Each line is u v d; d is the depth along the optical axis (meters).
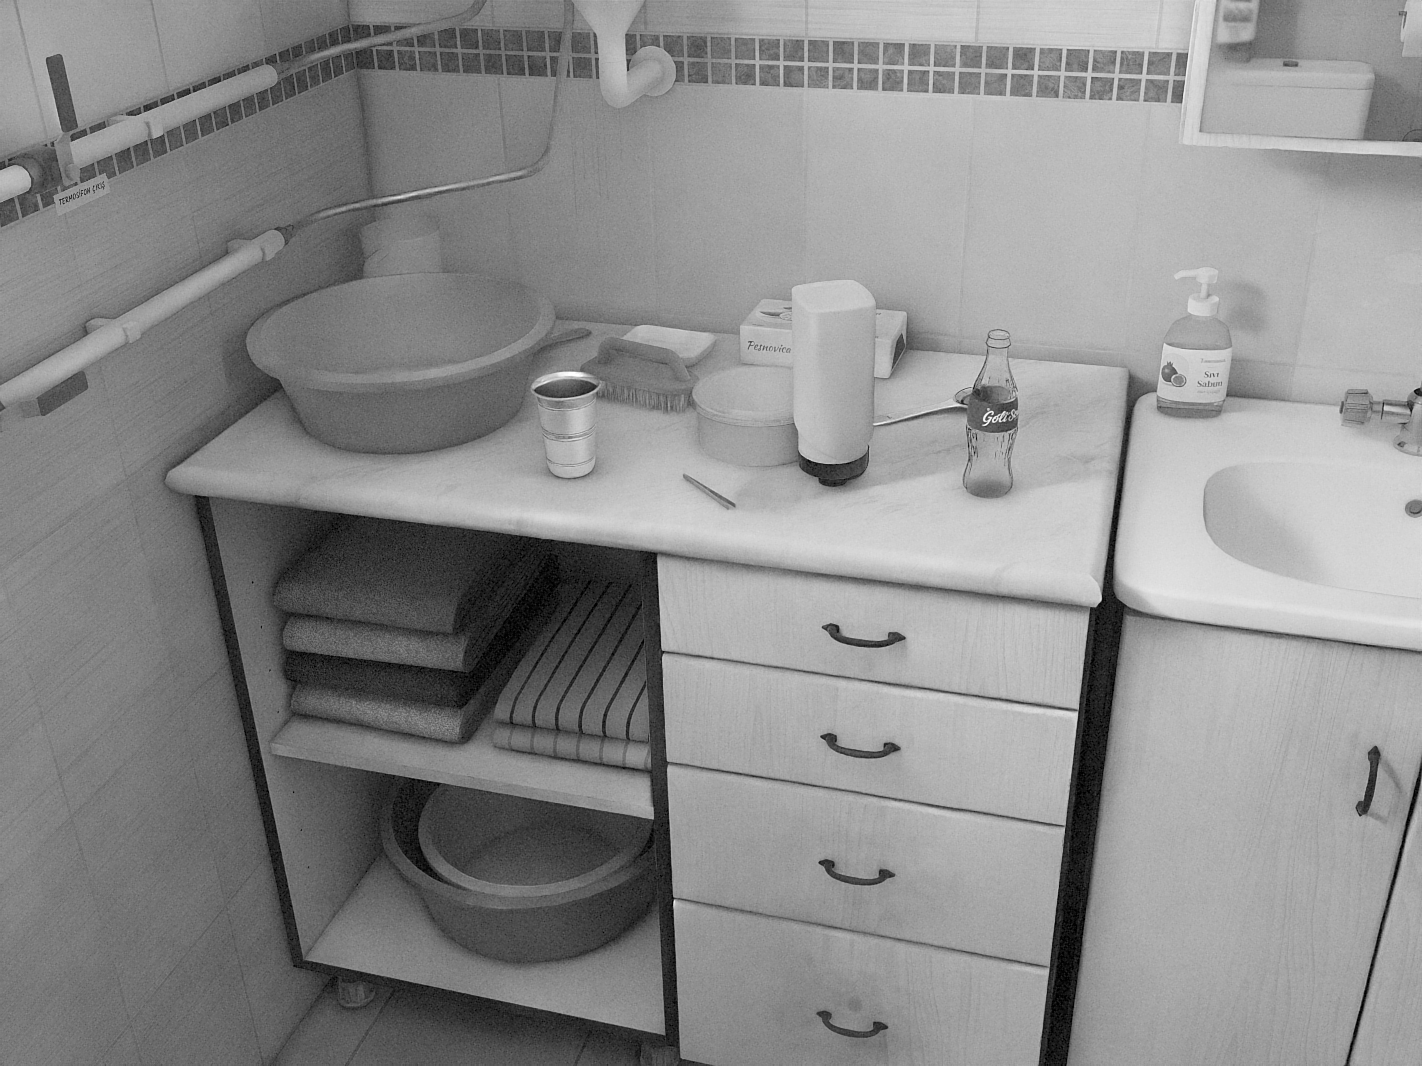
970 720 1.567
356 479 1.647
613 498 1.594
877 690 1.583
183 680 1.772
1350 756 1.509
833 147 1.857
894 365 1.871
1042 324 1.888
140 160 1.589
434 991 2.037
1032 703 1.540
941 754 1.597
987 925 1.689
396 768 1.888
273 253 1.757
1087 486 1.594
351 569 1.871
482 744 1.916
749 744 1.663
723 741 1.671
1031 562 1.458
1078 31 1.716
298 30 1.845
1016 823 1.615
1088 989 1.744
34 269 1.457
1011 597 1.489
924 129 1.816
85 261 1.525
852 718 1.608
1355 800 1.531
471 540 1.931
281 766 1.967
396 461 1.683
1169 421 1.800
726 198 1.926
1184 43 1.691
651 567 1.613
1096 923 1.696
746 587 1.567
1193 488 1.650
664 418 1.767
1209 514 1.694
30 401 1.368
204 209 1.705
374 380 1.607
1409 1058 1.663
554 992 2.020
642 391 1.788
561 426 1.598
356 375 1.617
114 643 1.640
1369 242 1.735
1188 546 1.539
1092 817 1.655
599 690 1.876
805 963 1.794
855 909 1.732
